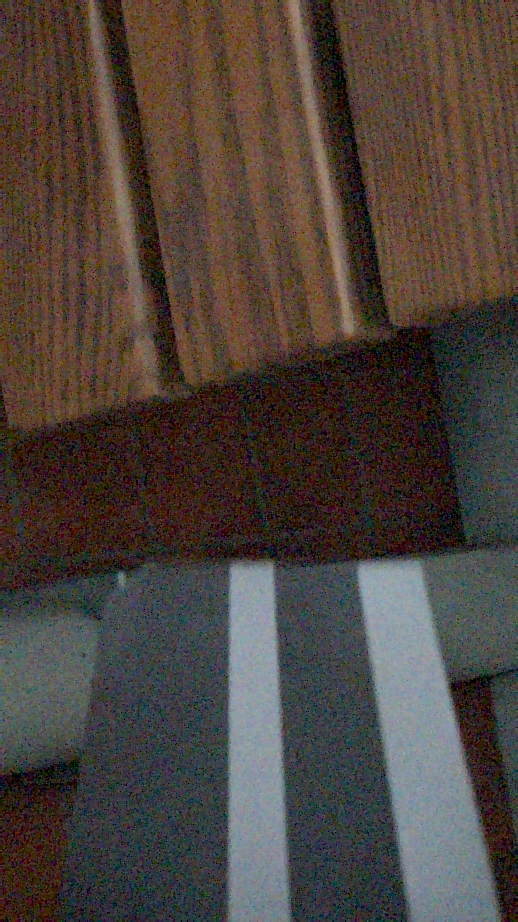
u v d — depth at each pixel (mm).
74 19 702
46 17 711
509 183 586
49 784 876
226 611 96
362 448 1065
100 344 697
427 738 83
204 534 972
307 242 636
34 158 716
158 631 94
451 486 1111
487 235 591
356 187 639
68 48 704
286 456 1023
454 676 988
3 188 728
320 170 632
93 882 73
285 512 1015
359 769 81
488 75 589
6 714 772
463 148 596
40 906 859
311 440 1038
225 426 996
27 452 905
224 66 657
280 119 642
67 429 733
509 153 585
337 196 632
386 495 1072
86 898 73
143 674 89
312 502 1030
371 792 79
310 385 1046
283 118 641
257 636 93
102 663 94
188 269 669
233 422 1001
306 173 635
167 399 695
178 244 672
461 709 1082
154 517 951
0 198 729
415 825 76
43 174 714
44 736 789
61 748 802
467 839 75
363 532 1053
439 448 1110
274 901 71
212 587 99
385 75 614
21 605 824
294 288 640
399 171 612
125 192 691
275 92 643
